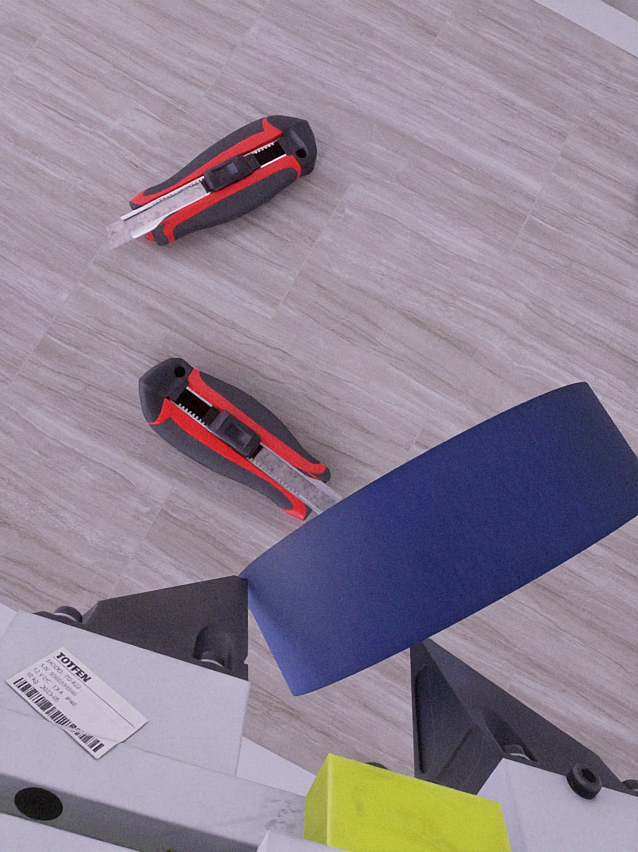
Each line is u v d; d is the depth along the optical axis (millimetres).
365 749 481
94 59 561
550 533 154
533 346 551
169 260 535
